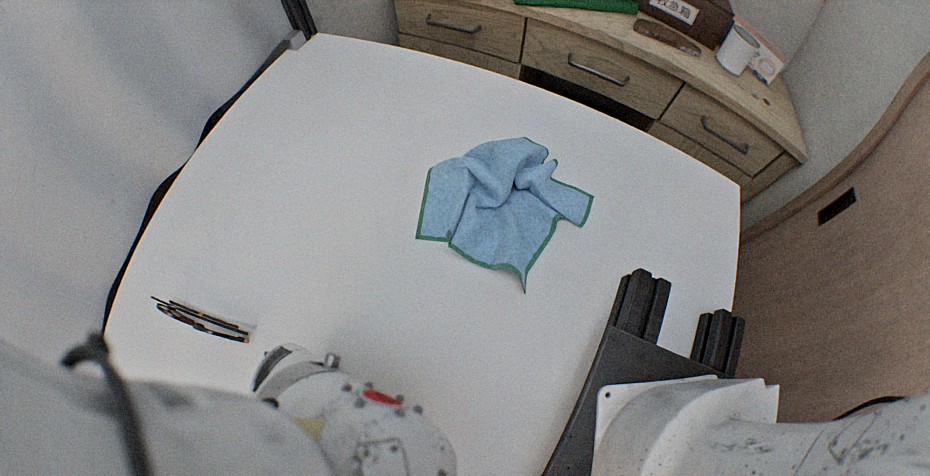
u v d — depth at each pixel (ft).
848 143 0.925
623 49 1.826
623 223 1.060
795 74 1.623
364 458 0.310
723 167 2.192
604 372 0.739
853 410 0.178
